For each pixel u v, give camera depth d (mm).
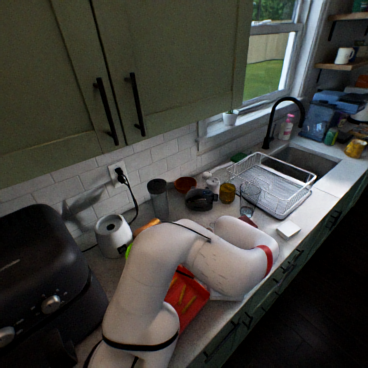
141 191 995
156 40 430
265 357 1233
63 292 451
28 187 675
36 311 424
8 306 382
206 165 1231
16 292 390
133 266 294
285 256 761
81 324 535
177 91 517
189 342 563
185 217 941
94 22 346
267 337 1312
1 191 633
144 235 305
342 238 1888
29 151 367
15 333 412
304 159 1473
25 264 429
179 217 943
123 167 865
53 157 396
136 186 961
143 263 287
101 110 414
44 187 707
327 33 1467
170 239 308
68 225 828
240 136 1334
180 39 462
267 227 874
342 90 2170
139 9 385
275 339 1302
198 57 512
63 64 350
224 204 999
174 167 1066
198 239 351
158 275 291
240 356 1242
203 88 565
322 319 1379
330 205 963
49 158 393
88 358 376
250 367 1200
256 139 1468
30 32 308
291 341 1290
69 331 515
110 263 768
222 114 1246
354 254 1753
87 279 540
